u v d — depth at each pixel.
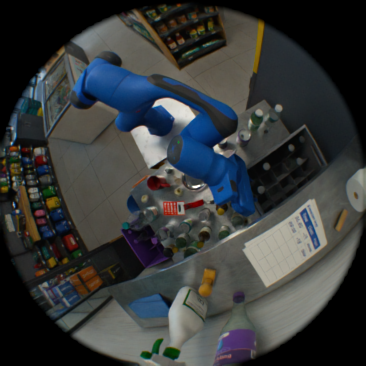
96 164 2.175
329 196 0.301
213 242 0.953
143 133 1.077
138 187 1.054
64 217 2.285
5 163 1.477
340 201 0.289
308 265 0.322
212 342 0.287
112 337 0.458
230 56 1.597
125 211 2.085
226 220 0.927
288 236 0.337
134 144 1.995
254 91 0.917
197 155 0.377
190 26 1.301
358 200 0.226
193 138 0.429
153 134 1.048
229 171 0.420
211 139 0.414
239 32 1.498
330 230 0.301
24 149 1.918
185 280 0.414
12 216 1.518
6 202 1.477
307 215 0.321
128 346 0.371
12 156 1.606
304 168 0.773
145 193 1.044
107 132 2.099
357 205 0.234
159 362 0.158
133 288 0.464
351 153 0.266
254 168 0.782
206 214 0.819
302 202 0.326
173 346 0.215
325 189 0.304
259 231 0.359
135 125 0.736
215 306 0.397
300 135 0.629
